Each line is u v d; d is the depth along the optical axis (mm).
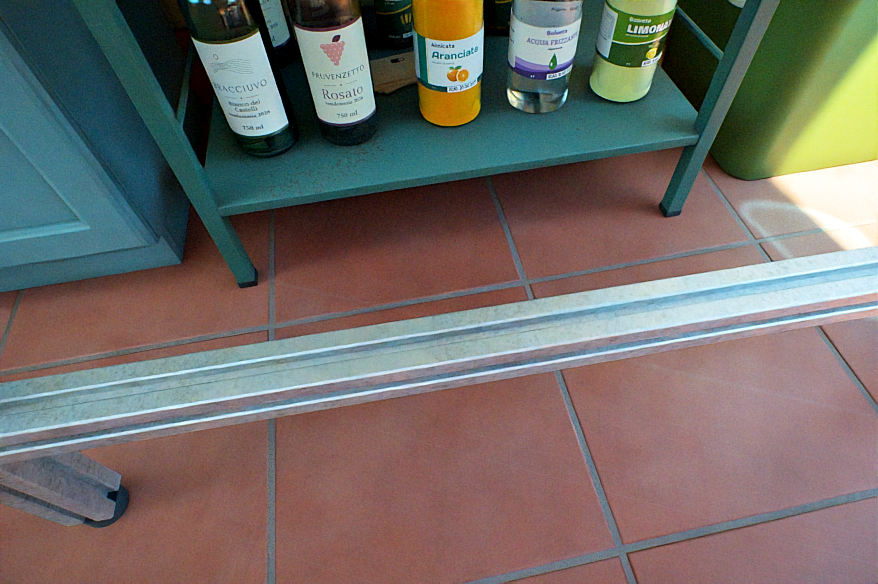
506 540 499
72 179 522
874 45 613
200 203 562
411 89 699
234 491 532
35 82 449
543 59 595
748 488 522
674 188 705
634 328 376
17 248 577
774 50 647
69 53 503
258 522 514
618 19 592
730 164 777
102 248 600
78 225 573
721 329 405
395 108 675
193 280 695
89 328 654
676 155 821
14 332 652
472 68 591
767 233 721
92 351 634
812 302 388
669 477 530
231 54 513
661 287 397
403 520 512
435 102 621
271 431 570
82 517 495
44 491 421
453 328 380
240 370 374
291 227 748
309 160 618
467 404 583
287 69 735
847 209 744
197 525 513
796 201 756
